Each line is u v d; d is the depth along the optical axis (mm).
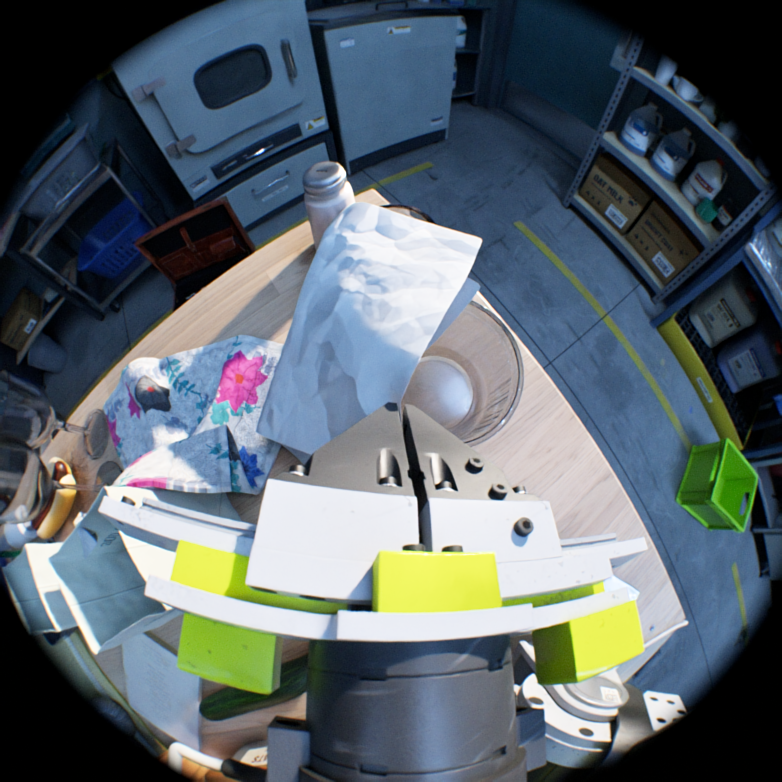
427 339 153
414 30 763
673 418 1117
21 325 963
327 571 69
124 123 827
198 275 1246
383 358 166
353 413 175
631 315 1250
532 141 1601
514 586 73
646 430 1112
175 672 211
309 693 54
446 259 212
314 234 304
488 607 59
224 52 523
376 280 206
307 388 210
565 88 1167
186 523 77
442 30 793
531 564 78
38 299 1097
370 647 55
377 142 1343
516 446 283
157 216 1341
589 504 266
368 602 68
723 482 1008
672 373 1171
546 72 1161
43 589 115
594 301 1269
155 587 54
